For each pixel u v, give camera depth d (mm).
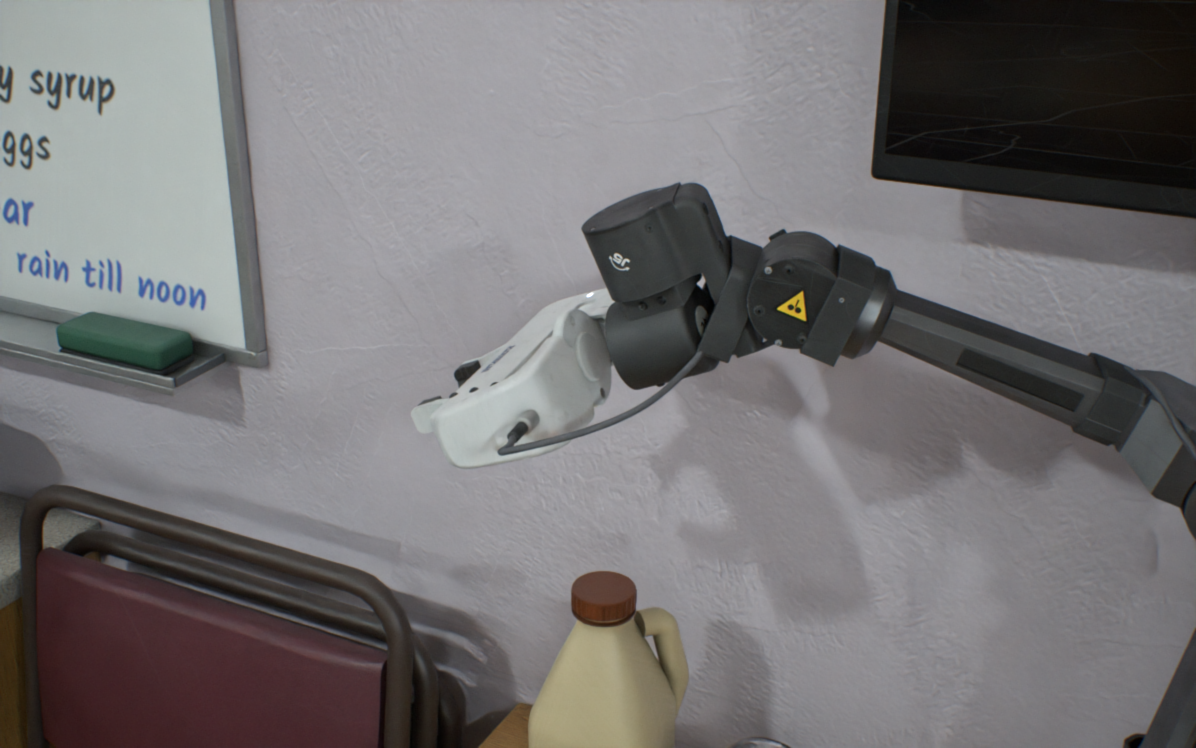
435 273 1203
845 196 1008
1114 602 1026
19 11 1302
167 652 1312
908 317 815
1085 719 1071
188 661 1301
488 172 1141
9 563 1453
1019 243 962
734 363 1100
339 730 1231
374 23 1140
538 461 1226
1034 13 800
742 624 1188
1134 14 776
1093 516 1009
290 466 1371
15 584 1442
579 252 1129
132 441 1466
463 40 1107
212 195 1274
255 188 1262
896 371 1039
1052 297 965
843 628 1143
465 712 1383
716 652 1212
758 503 1137
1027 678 1082
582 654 1046
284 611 1453
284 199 1251
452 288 1201
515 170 1128
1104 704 1059
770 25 988
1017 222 958
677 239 823
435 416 837
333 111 1191
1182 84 777
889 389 1047
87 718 1382
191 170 1275
